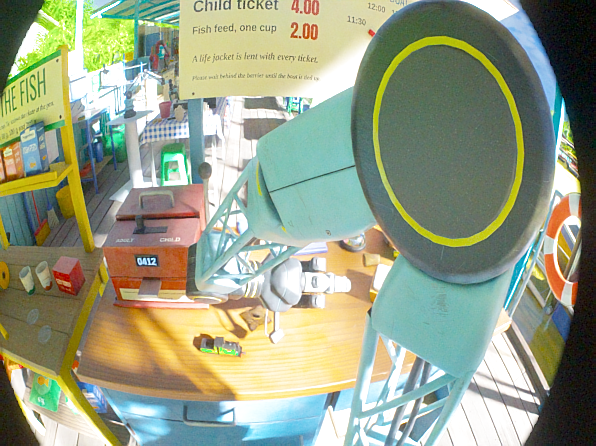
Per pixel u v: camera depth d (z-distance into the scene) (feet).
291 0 1.960
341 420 2.888
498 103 0.243
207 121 7.742
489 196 0.286
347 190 0.550
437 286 0.417
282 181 0.696
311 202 0.638
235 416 1.784
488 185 0.284
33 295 2.085
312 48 2.173
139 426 1.963
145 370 1.625
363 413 0.663
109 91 12.560
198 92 2.218
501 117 0.245
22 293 2.048
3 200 4.794
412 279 0.456
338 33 2.127
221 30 2.008
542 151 0.209
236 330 1.998
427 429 3.054
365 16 2.064
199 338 1.907
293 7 1.991
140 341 1.801
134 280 1.952
